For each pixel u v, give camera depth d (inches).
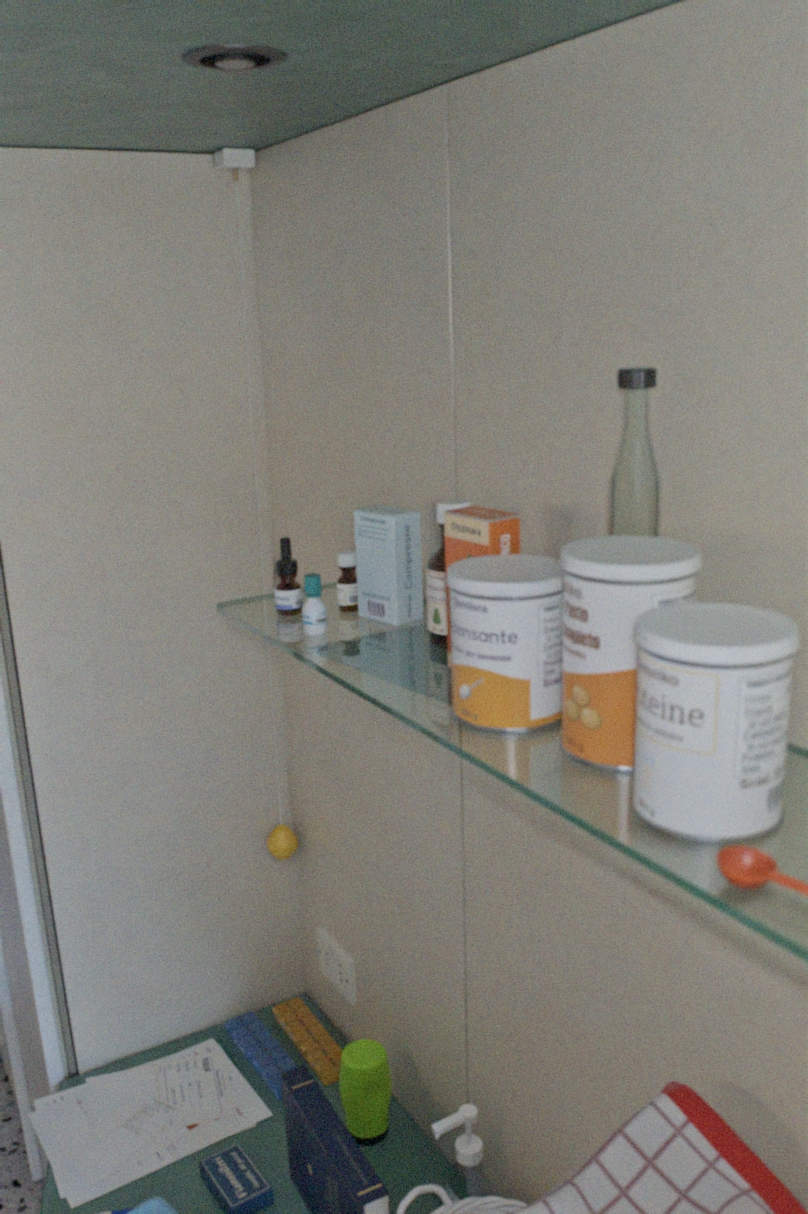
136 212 54.07
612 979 40.62
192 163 55.00
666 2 29.98
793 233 28.00
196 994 66.20
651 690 25.40
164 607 59.59
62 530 55.67
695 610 26.93
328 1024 66.84
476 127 39.00
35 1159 85.99
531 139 36.47
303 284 53.29
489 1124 51.25
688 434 32.57
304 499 57.44
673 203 31.45
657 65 31.00
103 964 62.35
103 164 52.70
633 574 27.72
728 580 32.16
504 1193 51.12
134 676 59.54
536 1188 48.34
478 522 35.55
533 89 35.92
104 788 60.03
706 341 31.29
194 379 57.64
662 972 37.95
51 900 59.78
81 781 59.21
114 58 34.39
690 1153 32.89
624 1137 33.25
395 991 58.05
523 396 39.37
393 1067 60.07
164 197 54.64
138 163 53.58
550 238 36.53
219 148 54.02
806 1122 32.93
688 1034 37.24
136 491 57.31
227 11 29.59
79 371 54.35
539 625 31.53
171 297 56.00
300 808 65.54
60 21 29.73
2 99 39.70
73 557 56.28
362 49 34.61
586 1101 43.57
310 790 63.65
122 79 37.46
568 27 32.56
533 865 44.08
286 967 69.38
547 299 37.23
